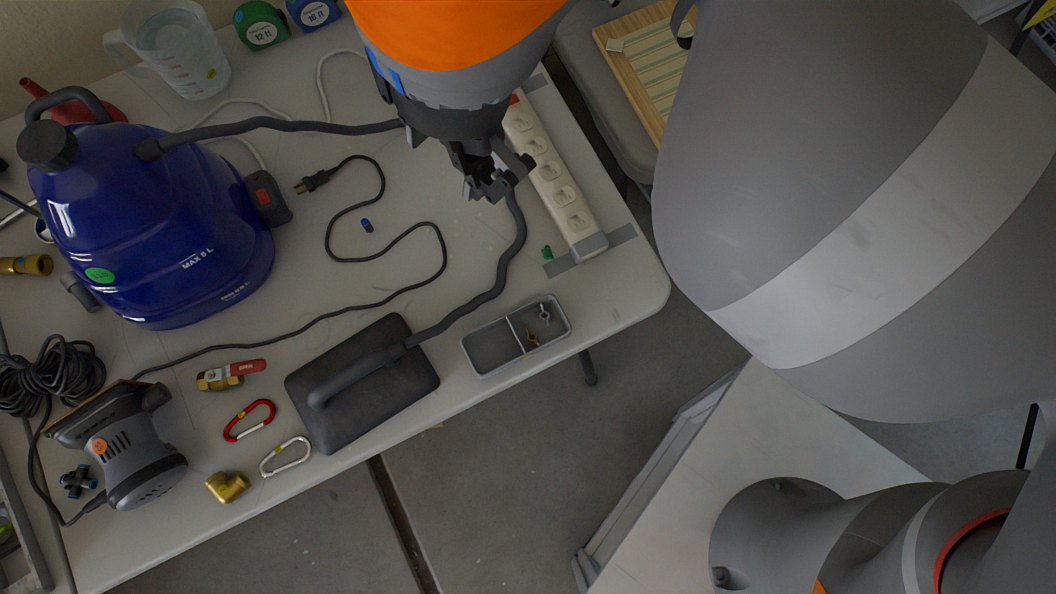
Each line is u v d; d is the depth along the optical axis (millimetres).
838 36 203
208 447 955
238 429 961
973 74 202
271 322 1004
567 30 1133
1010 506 388
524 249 1026
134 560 916
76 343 986
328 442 932
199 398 975
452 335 991
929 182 197
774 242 214
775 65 212
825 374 236
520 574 1587
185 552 1621
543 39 307
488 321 996
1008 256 198
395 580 1591
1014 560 277
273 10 1097
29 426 978
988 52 210
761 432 1034
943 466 1629
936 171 197
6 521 935
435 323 997
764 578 836
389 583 1590
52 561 918
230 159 1082
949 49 202
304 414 947
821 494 927
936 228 198
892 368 220
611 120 1084
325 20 1134
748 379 1057
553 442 1670
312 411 941
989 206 197
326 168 1073
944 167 197
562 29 1134
